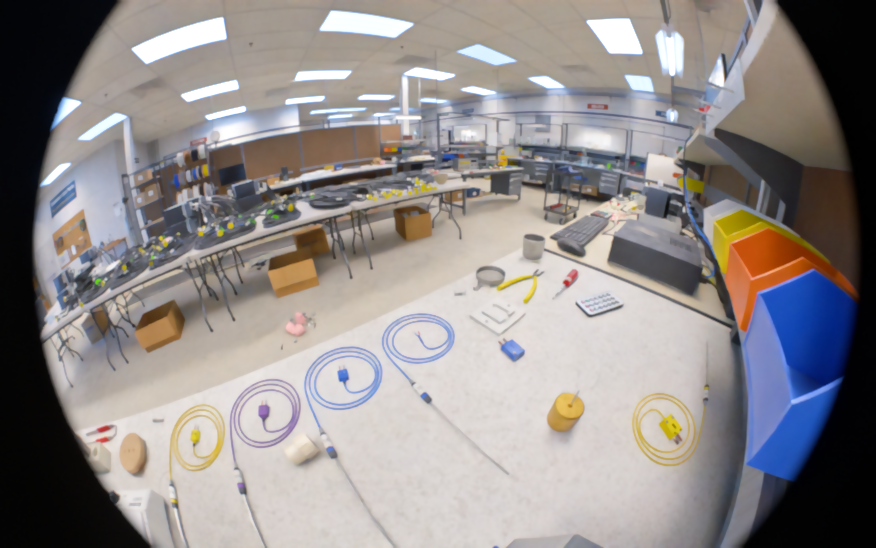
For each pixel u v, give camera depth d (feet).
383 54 11.110
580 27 6.555
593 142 17.323
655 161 9.053
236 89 9.859
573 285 1.875
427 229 10.804
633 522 0.340
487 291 1.855
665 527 0.240
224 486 0.414
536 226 12.078
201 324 4.949
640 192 5.196
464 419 0.930
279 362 1.155
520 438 0.822
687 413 0.676
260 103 14.954
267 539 0.290
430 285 7.322
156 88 3.954
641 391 0.901
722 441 0.421
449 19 7.431
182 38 2.547
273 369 1.099
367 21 6.904
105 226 5.186
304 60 9.485
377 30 7.910
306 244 8.911
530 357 1.242
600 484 0.550
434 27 8.174
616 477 0.553
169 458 0.343
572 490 0.563
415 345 1.360
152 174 6.706
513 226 12.071
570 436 0.788
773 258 0.309
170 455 0.364
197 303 5.834
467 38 9.453
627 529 0.324
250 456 0.606
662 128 12.299
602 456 0.662
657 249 1.760
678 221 2.743
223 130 14.910
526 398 1.007
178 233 4.622
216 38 3.904
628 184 5.622
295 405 0.913
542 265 2.207
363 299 6.666
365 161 16.732
